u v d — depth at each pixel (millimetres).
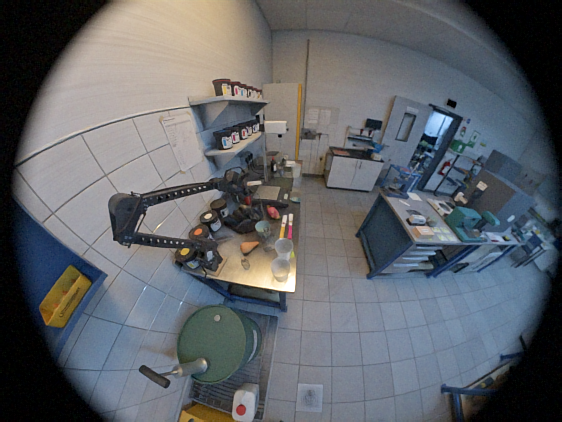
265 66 1604
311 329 1096
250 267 694
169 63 390
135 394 234
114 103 254
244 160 1364
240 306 1243
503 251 993
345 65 1737
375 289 1355
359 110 2222
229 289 1316
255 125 1221
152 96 382
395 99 1828
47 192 126
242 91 886
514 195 522
